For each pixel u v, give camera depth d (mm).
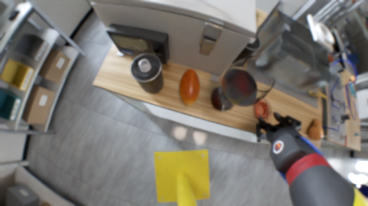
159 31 290
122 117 1112
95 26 1303
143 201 959
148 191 988
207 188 1039
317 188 106
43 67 802
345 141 399
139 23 272
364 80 1035
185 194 636
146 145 1084
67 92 1086
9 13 390
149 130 1116
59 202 696
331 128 406
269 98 449
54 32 747
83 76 1148
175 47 342
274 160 195
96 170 966
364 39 1259
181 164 1069
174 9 215
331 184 96
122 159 1027
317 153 153
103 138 1045
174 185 1018
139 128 1110
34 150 880
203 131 1168
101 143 1032
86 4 1193
